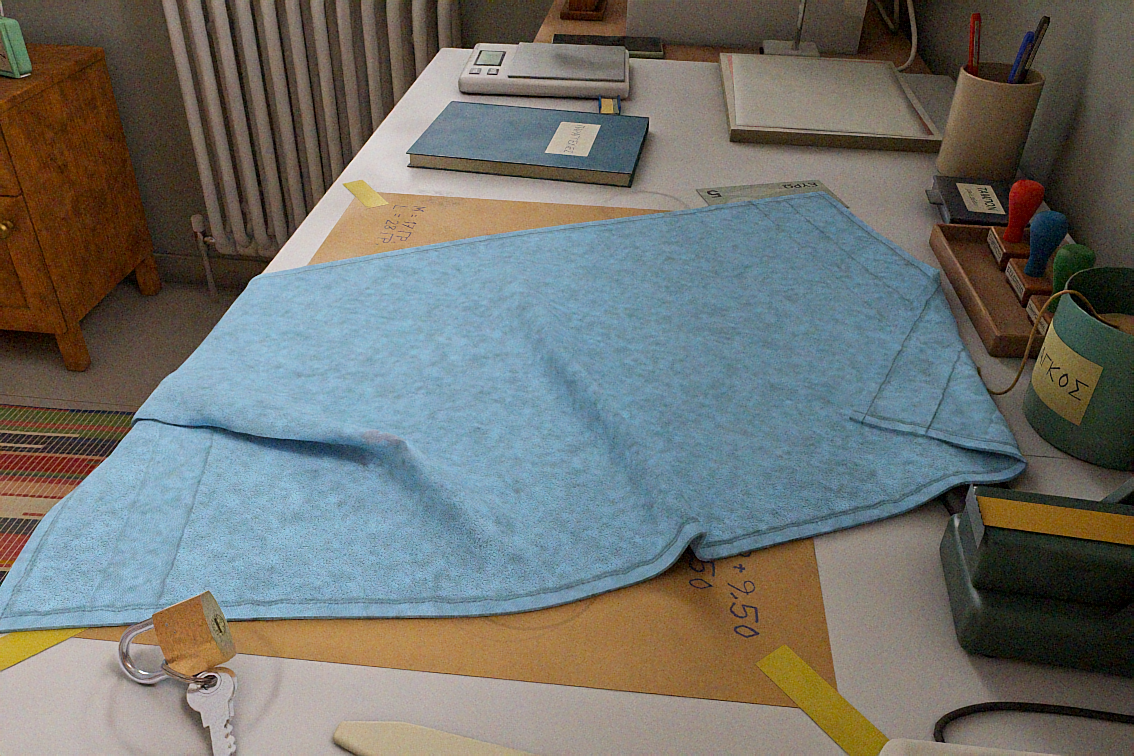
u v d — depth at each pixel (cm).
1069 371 52.0
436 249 72.5
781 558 46.4
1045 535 40.0
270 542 46.2
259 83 174.0
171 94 190.5
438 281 68.3
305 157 189.1
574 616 43.1
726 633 42.5
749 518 48.4
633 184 84.5
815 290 68.6
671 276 69.8
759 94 101.9
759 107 98.3
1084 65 80.9
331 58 177.4
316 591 43.6
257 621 42.4
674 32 129.0
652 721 38.6
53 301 174.3
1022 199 69.1
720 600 44.1
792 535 47.5
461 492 47.2
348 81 171.5
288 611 42.6
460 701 39.2
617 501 49.2
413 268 69.9
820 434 54.4
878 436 54.3
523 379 58.3
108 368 186.6
